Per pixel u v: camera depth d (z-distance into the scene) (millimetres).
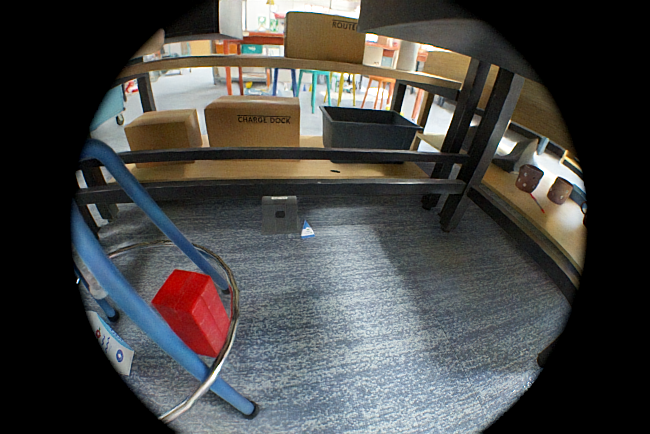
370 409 395
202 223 766
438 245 790
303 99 2732
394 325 540
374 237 793
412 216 918
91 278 235
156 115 771
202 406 366
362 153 672
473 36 200
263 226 780
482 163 665
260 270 634
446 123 2506
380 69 629
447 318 564
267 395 399
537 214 686
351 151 662
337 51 688
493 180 862
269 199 720
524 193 805
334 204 935
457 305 597
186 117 756
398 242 783
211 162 833
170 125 709
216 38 743
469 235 853
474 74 632
